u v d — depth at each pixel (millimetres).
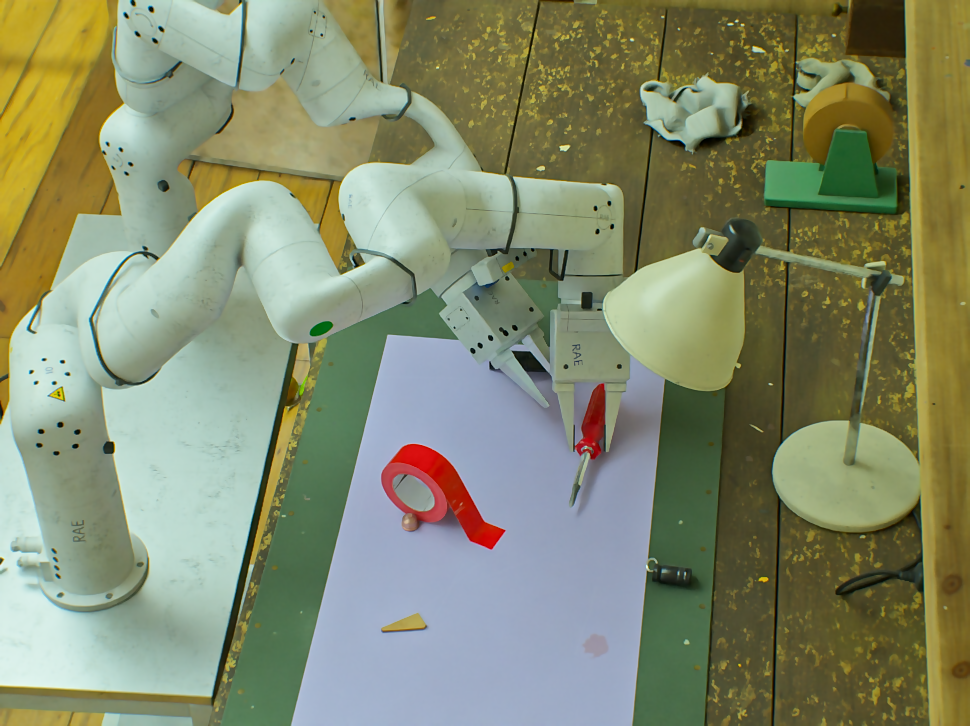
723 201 2736
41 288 4017
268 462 2474
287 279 2027
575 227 2200
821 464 2338
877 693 2131
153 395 2544
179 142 2472
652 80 2943
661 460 2378
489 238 2173
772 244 2668
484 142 2844
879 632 2190
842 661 2162
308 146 4162
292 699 2136
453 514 2321
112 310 2075
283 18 2174
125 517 2280
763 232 2686
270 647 2187
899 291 2594
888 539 2286
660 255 2656
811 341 2529
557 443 2400
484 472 2368
